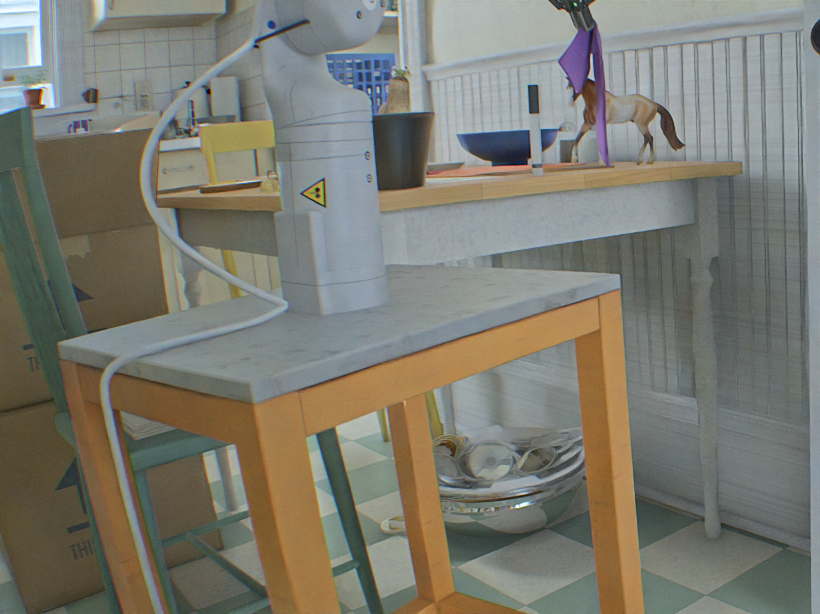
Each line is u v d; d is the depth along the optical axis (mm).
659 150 1778
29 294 1014
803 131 1553
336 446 1276
